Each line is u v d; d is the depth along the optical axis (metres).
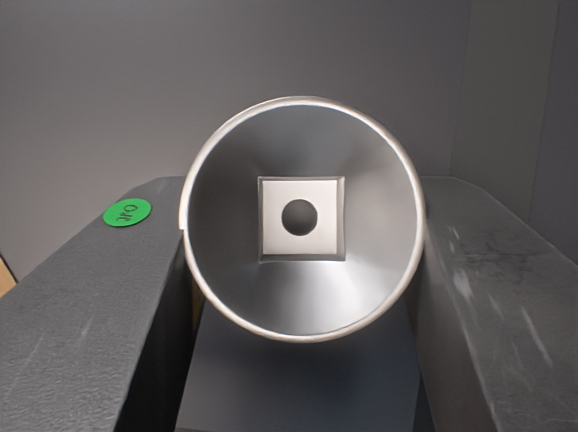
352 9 0.135
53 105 0.134
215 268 0.087
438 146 0.136
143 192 0.096
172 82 0.135
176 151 0.135
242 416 0.136
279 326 0.086
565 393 0.056
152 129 0.135
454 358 0.068
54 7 0.134
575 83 0.136
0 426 0.054
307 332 0.086
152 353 0.067
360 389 0.137
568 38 0.135
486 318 0.066
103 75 0.134
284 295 0.089
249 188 0.091
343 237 0.093
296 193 0.105
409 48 0.135
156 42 0.134
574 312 0.067
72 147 0.135
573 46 0.135
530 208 0.136
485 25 0.135
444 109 0.135
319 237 0.105
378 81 0.135
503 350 0.061
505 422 0.053
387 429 0.137
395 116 0.135
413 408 0.137
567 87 0.136
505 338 0.063
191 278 0.089
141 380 0.062
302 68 0.135
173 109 0.135
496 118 0.135
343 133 0.087
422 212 0.085
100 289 0.073
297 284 0.091
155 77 0.134
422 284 0.087
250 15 0.134
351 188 0.092
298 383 0.136
